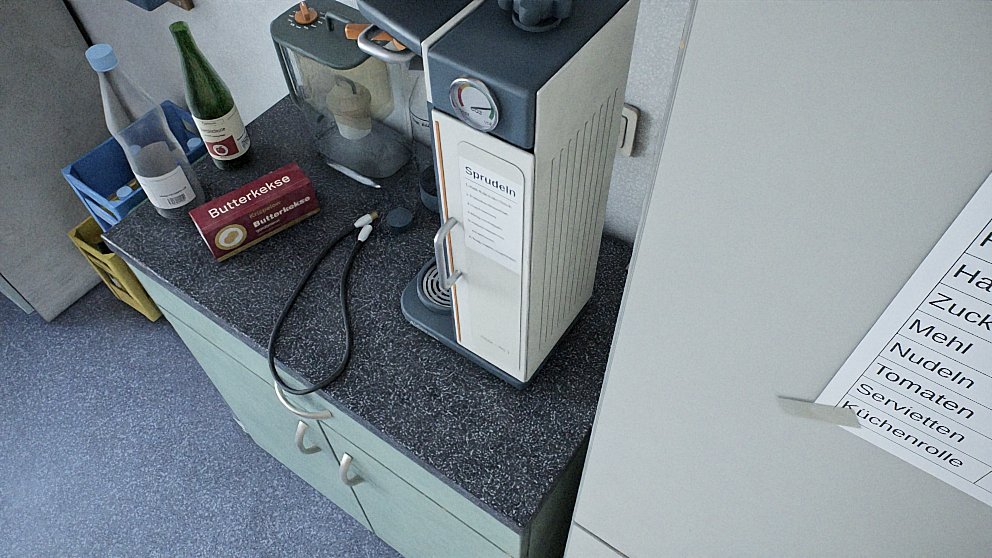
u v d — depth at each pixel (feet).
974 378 0.959
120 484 5.870
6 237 6.090
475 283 2.596
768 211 0.976
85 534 5.628
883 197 0.856
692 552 1.957
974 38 0.681
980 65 0.694
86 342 6.709
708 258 1.111
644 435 1.648
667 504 1.837
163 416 6.235
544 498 2.793
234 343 3.618
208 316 3.403
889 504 1.272
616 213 3.502
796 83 0.821
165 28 5.004
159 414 6.247
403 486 3.576
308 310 3.321
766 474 1.449
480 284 2.578
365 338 3.224
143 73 5.784
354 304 3.338
